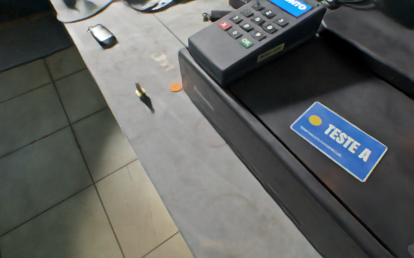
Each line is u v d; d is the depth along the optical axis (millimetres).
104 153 1220
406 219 184
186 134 351
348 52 290
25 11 1967
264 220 278
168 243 970
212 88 277
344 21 305
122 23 525
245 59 252
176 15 541
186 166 321
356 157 216
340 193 197
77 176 1147
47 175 1152
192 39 276
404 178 204
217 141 343
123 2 579
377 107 251
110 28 514
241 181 307
